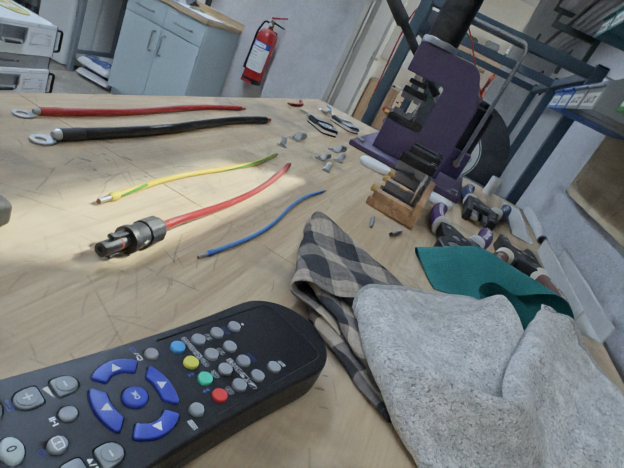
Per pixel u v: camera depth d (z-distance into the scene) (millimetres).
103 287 247
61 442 144
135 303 247
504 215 839
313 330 259
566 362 323
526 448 239
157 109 531
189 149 482
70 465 139
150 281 269
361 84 5505
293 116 874
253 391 200
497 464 241
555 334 339
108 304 238
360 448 228
